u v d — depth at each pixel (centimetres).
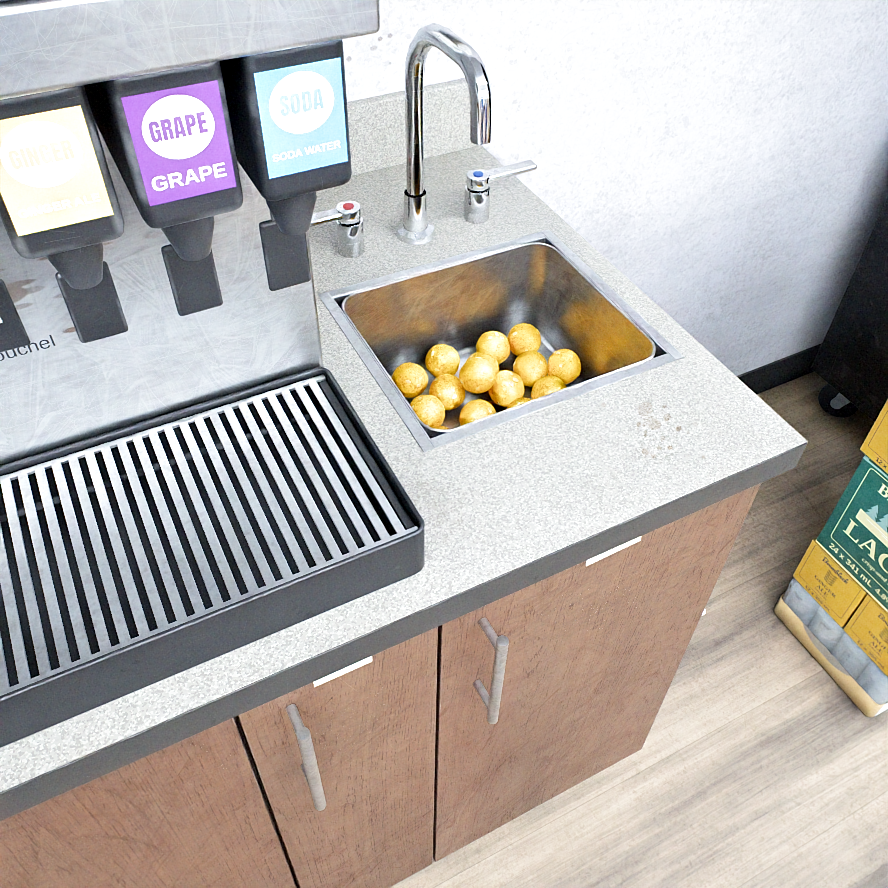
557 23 120.4
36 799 61.9
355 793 97.2
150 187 46.4
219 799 82.0
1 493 73.6
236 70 46.0
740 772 152.2
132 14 39.1
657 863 141.2
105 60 39.8
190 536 68.1
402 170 120.3
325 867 108.9
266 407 81.7
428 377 111.8
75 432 74.0
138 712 63.6
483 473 80.9
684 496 79.7
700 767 152.7
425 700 89.3
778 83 149.5
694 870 140.6
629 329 98.2
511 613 85.1
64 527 74.8
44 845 72.2
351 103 112.5
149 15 39.4
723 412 87.5
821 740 156.7
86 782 63.6
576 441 84.1
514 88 124.3
